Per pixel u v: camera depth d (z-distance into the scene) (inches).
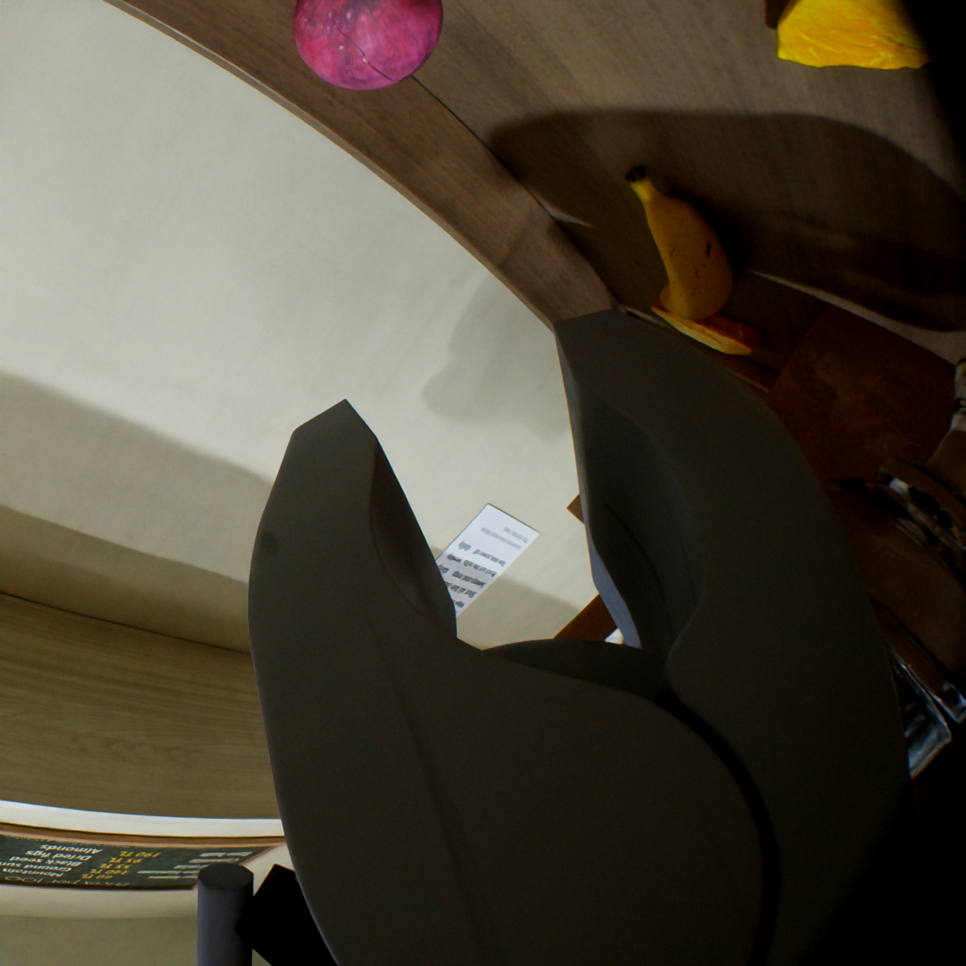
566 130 8.79
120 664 20.52
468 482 20.19
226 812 16.47
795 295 6.41
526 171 12.03
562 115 8.40
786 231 5.41
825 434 5.42
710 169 6.06
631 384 2.39
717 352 11.38
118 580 21.06
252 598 3.23
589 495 3.31
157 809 15.57
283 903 2.05
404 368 16.94
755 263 6.95
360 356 16.56
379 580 2.67
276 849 44.66
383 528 3.24
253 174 13.29
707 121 5.19
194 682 21.46
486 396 17.89
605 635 8.75
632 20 4.73
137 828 37.94
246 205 13.74
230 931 2.13
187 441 17.75
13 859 40.17
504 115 10.13
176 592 21.79
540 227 13.65
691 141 5.91
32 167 12.78
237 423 17.54
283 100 11.67
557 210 12.81
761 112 4.05
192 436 17.66
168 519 19.53
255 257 14.56
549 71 7.38
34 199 13.23
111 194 13.34
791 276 6.14
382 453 3.65
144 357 15.97
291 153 13.03
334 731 2.24
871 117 2.33
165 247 14.23
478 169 12.66
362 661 2.41
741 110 4.37
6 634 19.15
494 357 16.99
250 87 12.05
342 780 2.05
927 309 3.08
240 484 18.96
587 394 2.65
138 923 62.10
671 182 7.37
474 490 20.49
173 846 39.89
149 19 10.54
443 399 17.78
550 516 22.20
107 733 17.41
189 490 18.88
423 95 11.56
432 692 2.06
